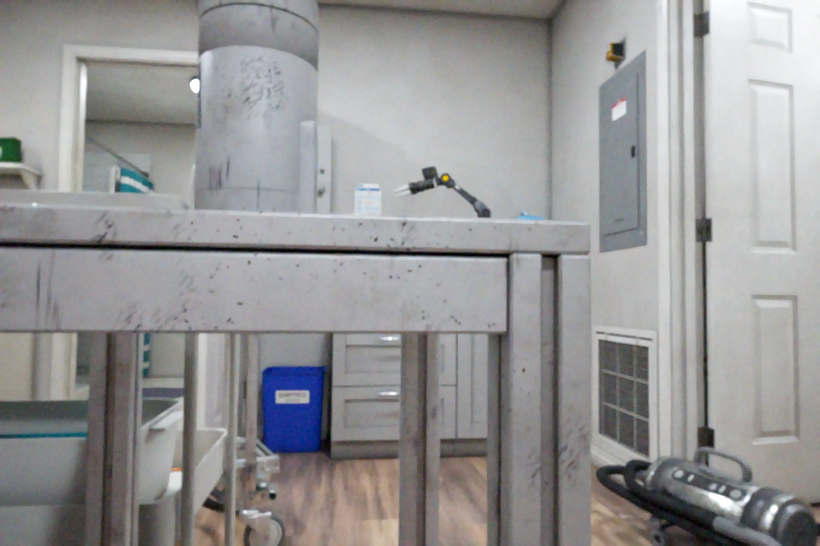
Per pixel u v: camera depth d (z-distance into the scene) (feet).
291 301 0.842
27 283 0.792
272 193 1.355
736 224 7.060
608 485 6.501
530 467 0.876
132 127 18.188
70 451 2.308
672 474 5.935
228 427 3.397
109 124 18.107
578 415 0.890
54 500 2.312
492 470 0.963
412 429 2.058
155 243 0.814
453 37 11.025
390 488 7.740
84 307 0.801
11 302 0.788
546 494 0.902
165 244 0.817
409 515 2.044
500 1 10.610
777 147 7.287
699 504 5.530
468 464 8.900
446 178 9.718
